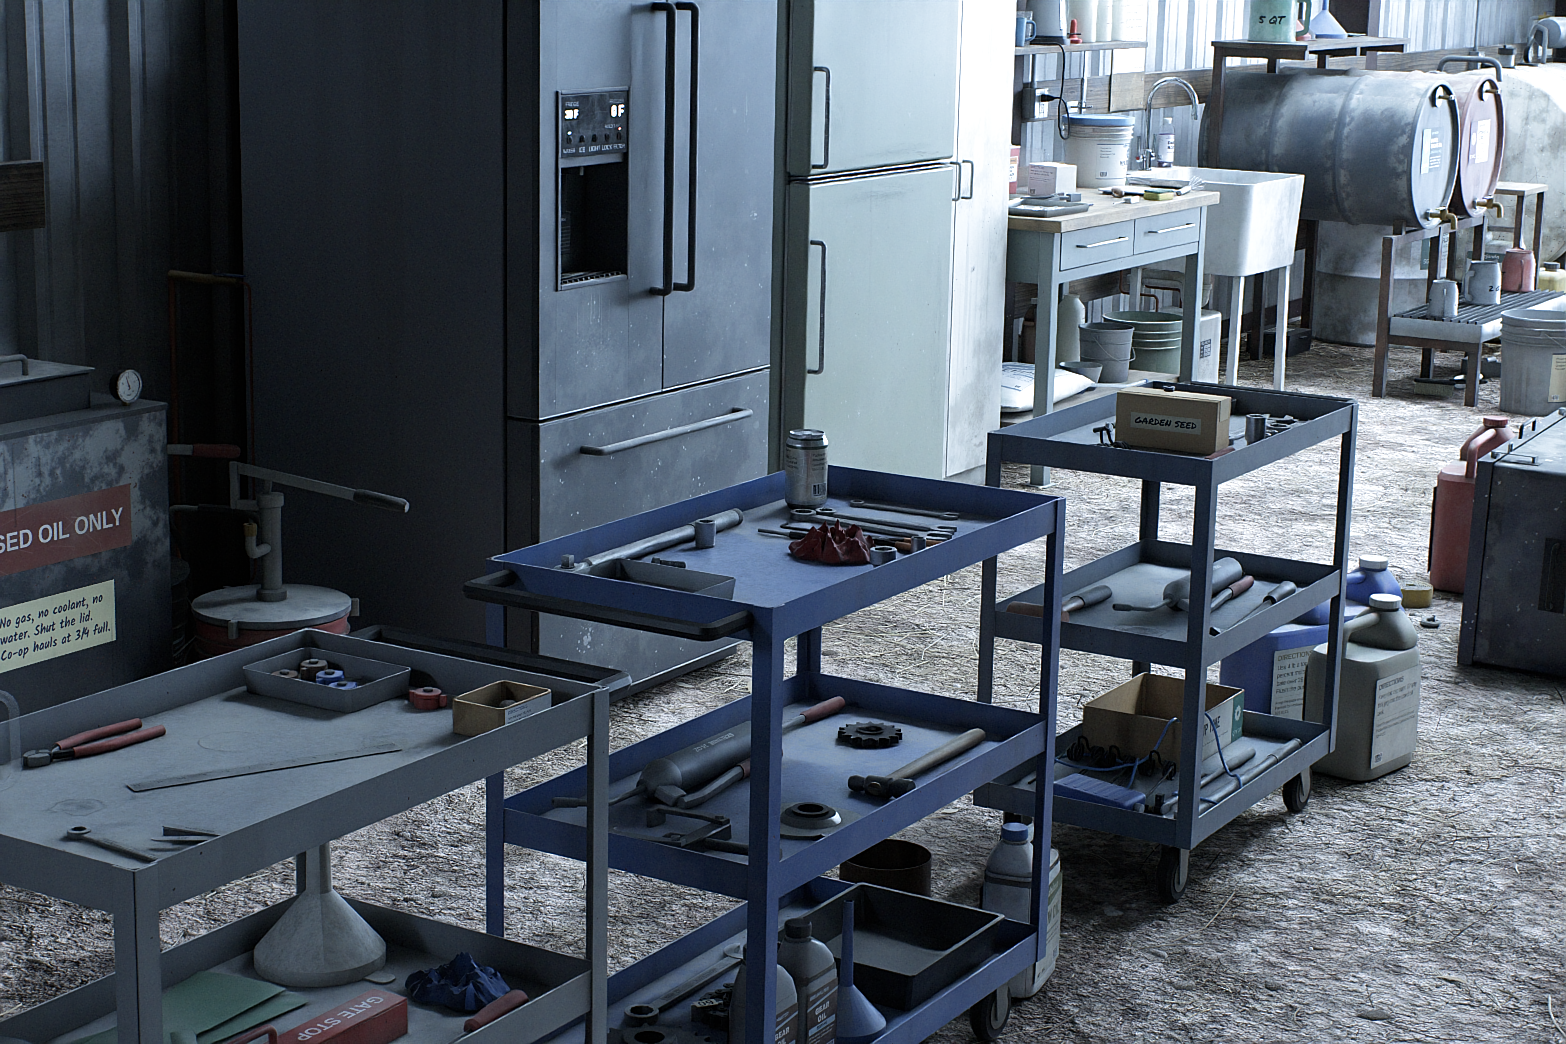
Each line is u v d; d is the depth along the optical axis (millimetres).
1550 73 12343
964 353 8271
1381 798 5523
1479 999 4478
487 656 3294
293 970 3204
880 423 6973
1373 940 4733
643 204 5770
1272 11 10441
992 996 4234
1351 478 5281
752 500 4200
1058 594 4140
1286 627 5832
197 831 2685
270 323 5890
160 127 6142
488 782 3699
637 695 6145
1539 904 4930
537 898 4847
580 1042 3901
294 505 5946
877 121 6753
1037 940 4248
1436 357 11471
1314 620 5852
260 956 3239
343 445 5840
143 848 2666
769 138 6173
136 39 6043
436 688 3183
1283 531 8010
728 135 6023
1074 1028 4322
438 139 5558
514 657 3275
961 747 4126
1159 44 10891
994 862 4400
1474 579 6498
